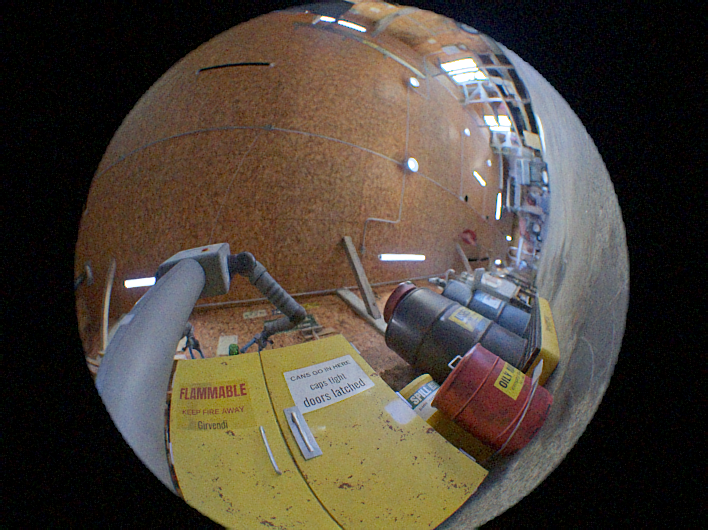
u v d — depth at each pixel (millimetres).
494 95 1784
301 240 2194
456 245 4421
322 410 430
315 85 1334
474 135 3508
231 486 104
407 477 216
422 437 339
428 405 566
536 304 808
